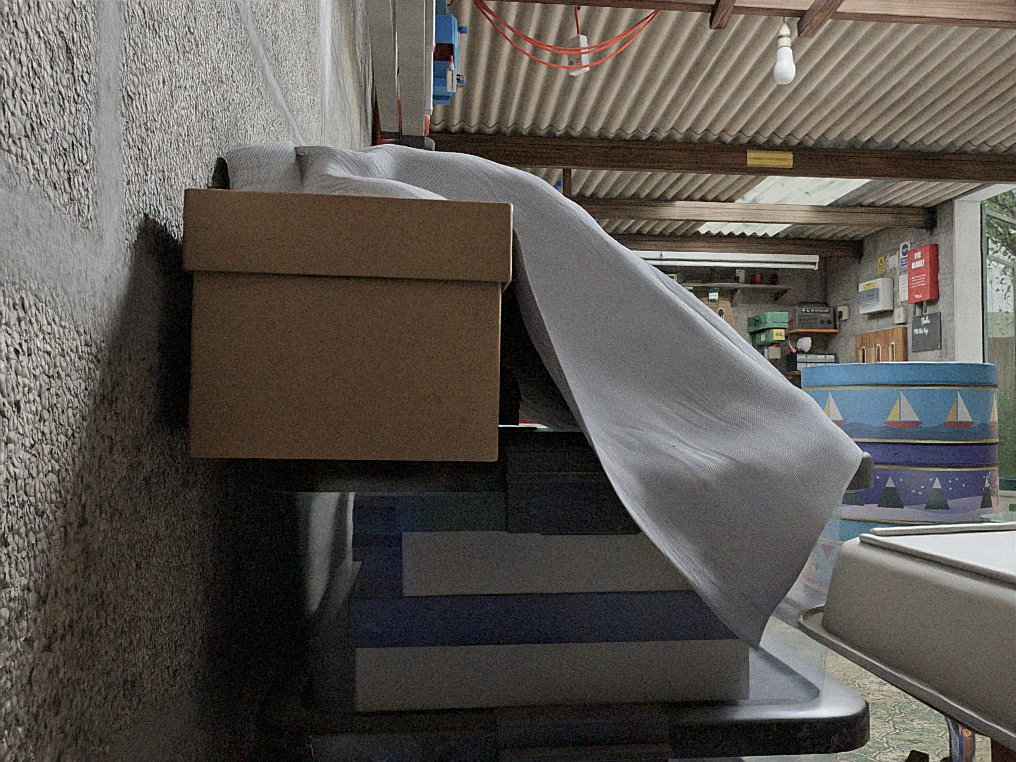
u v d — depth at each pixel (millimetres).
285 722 482
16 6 262
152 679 401
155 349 400
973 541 435
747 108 3261
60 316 294
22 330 266
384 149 552
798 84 3097
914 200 4390
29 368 271
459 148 3402
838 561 447
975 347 4312
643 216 4344
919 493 887
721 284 5408
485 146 3413
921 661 365
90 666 325
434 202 410
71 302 303
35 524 276
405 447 407
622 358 525
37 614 279
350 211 405
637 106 3236
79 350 311
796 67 2974
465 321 413
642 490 461
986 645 330
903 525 890
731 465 486
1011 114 3337
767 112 3275
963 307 4314
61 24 295
